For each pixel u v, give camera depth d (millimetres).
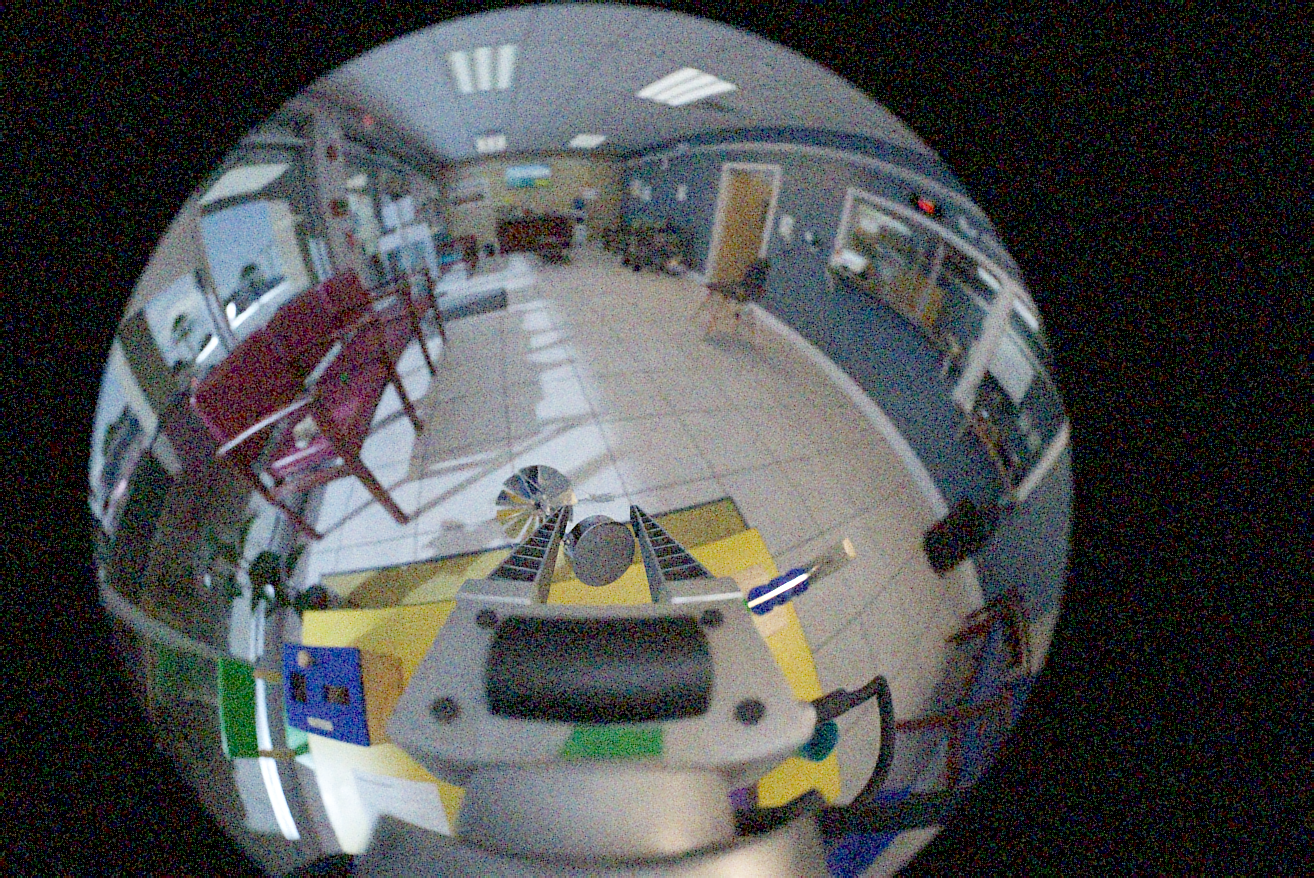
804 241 1411
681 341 1960
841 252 1154
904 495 1147
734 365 1798
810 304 1847
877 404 1509
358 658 238
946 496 922
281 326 641
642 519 162
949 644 503
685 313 2391
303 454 646
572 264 3747
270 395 638
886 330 1150
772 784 208
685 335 2040
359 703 204
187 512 719
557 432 1319
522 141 2334
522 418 1378
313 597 639
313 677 206
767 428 1397
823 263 1291
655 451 1260
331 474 709
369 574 890
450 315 2358
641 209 3903
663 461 1226
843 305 1478
